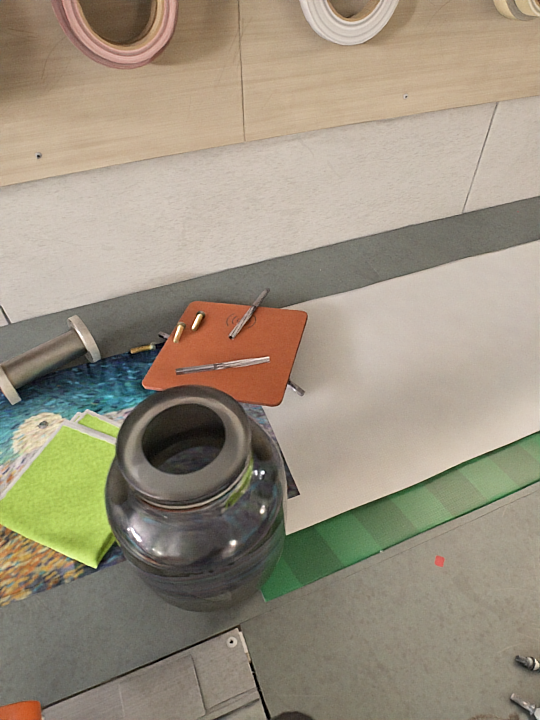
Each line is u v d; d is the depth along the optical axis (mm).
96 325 717
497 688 404
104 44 445
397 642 430
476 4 624
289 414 604
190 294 765
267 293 730
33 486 530
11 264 662
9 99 504
